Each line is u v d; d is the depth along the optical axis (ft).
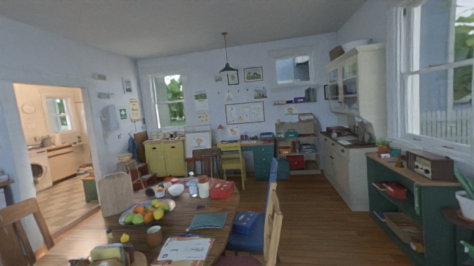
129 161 12.179
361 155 8.414
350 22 10.885
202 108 14.786
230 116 14.514
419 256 5.845
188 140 13.814
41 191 14.930
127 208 5.364
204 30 10.575
